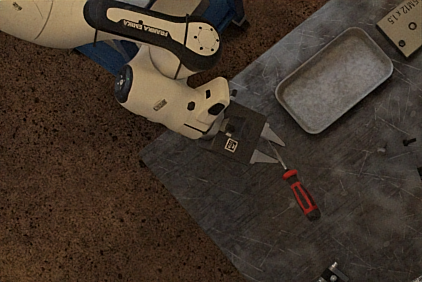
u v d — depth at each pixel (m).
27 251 3.240
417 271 2.335
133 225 3.249
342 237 2.343
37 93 3.295
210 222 2.346
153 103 1.974
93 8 1.866
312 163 2.361
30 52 3.309
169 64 1.980
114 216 3.252
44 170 3.268
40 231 3.247
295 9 3.325
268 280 2.332
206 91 2.031
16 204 3.256
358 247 2.341
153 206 3.255
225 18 3.112
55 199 3.258
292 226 2.345
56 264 3.236
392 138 2.368
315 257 2.338
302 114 2.361
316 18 2.398
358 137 2.368
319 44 2.391
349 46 2.379
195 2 2.998
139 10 1.903
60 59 3.307
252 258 2.338
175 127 2.027
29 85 3.297
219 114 2.027
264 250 2.340
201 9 3.055
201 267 3.235
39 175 3.266
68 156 3.273
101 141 3.278
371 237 2.343
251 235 2.343
